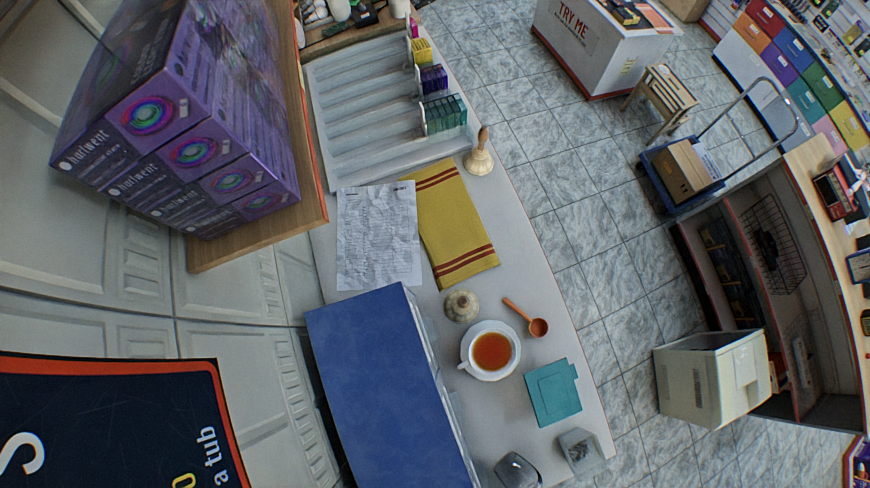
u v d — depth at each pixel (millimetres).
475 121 856
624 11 1286
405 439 435
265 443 312
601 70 1607
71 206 161
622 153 1744
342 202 807
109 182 168
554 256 1587
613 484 1159
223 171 223
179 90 142
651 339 1386
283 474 311
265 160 246
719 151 1693
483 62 2059
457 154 825
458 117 746
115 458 126
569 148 1782
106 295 184
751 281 1182
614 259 1547
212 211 265
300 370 494
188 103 153
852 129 881
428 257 744
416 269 737
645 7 1376
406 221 773
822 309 726
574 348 645
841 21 749
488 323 669
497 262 716
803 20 1041
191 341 271
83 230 171
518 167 1767
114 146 146
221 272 370
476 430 609
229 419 272
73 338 136
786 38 1157
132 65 135
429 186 797
